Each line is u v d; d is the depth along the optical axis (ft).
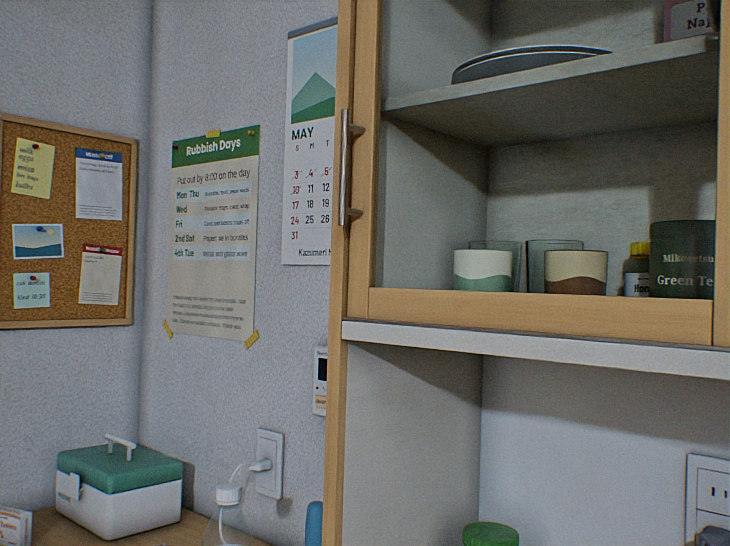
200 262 4.656
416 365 2.727
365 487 2.500
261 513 4.176
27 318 4.459
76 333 4.744
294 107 4.066
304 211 3.984
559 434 2.862
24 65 4.453
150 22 5.144
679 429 2.551
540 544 2.904
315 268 3.929
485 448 3.093
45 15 4.551
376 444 2.544
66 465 4.379
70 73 4.685
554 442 2.876
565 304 1.867
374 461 2.537
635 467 2.653
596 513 2.749
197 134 4.731
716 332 1.617
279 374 4.105
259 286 4.250
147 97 5.134
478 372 3.087
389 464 2.605
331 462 2.396
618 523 2.690
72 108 4.699
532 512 2.932
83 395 4.789
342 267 2.389
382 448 2.571
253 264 4.286
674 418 2.564
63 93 4.650
